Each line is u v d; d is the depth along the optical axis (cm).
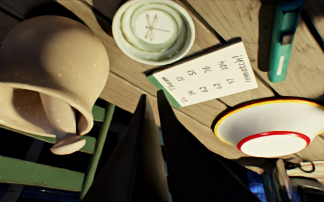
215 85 33.6
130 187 5.8
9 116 23.7
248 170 215.0
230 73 31.0
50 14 25.5
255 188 223.6
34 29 20.9
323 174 68.0
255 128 38.8
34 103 25.8
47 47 20.2
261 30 25.5
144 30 25.3
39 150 153.7
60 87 19.0
